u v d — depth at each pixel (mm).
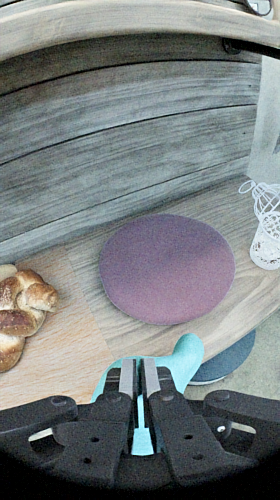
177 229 499
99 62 346
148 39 349
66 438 55
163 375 97
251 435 55
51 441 56
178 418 51
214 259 440
